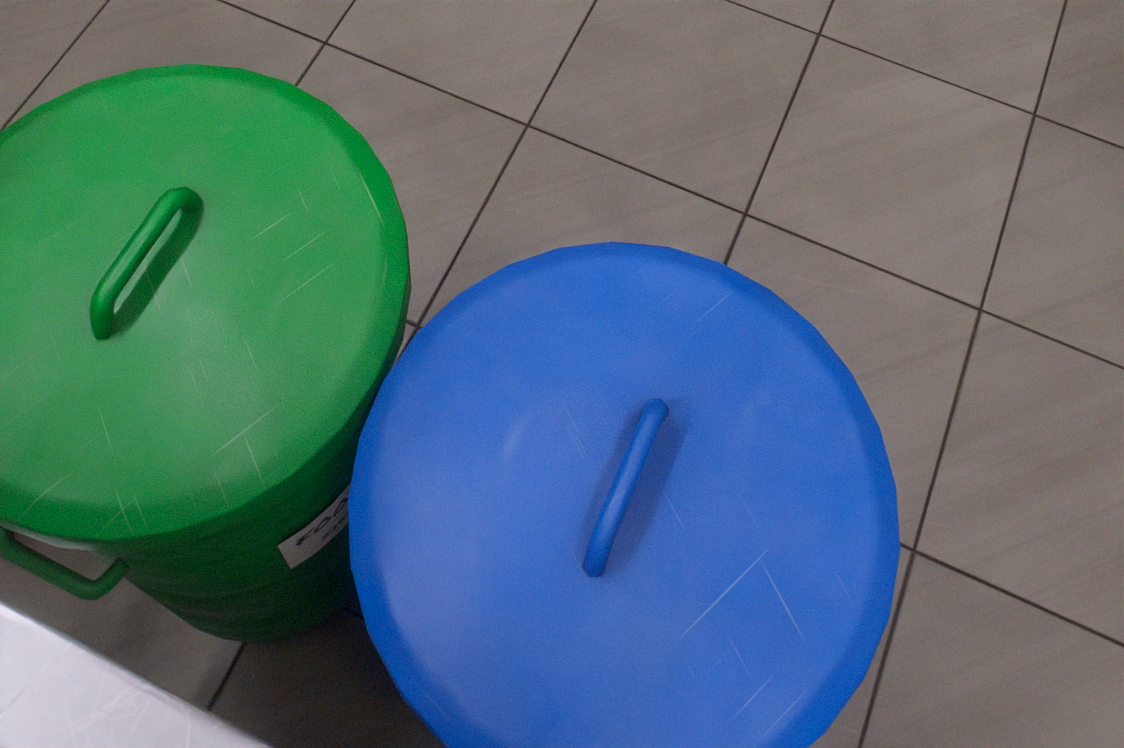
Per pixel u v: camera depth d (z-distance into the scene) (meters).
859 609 0.849
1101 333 1.580
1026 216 1.669
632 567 0.853
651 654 0.825
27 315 0.938
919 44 1.819
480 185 1.665
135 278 0.954
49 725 0.525
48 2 1.803
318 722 1.307
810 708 0.816
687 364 0.936
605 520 0.834
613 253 0.991
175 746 0.522
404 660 0.825
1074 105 1.770
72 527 0.867
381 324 0.954
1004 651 1.369
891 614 1.386
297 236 0.983
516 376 0.927
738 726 0.806
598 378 0.927
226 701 1.315
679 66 1.782
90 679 0.535
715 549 0.862
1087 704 1.343
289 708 1.313
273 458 0.893
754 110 1.746
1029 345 1.568
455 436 0.901
